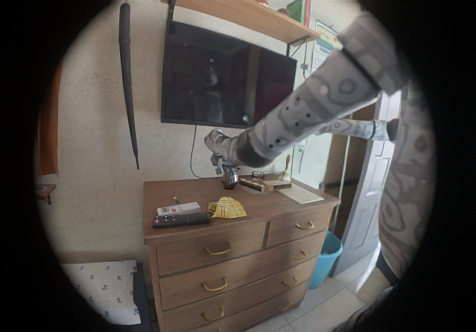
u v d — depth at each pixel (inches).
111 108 27.86
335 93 8.29
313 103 9.27
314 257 36.84
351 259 54.22
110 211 31.69
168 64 27.47
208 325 27.34
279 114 11.15
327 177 59.77
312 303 42.56
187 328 25.35
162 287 21.29
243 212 25.26
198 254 22.50
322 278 46.08
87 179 28.63
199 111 31.75
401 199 9.03
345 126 24.43
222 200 26.44
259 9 27.49
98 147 28.36
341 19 45.73
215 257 23.92
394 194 9.60
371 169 43.64
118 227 33.05
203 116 32.30
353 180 65.72
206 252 22.22
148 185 31.23
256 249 27.26
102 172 29.56
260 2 29.31
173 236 19.16
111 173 30.31
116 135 29.26
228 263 25.34
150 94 30.12
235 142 14.99
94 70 25.17
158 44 28.49
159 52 28.92
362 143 65.63
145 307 25.90
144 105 30.14
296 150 49.61
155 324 33.56
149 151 32.47
